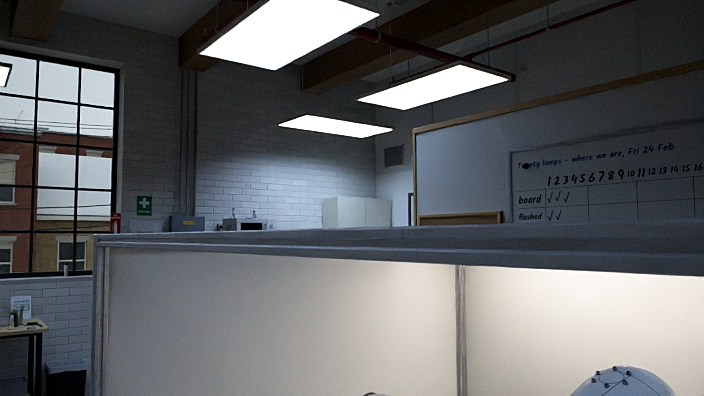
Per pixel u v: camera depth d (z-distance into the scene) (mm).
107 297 863
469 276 1420
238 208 5929
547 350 1229
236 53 3478
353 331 1206
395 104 4838
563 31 5013
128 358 897
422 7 4829
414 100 4698
